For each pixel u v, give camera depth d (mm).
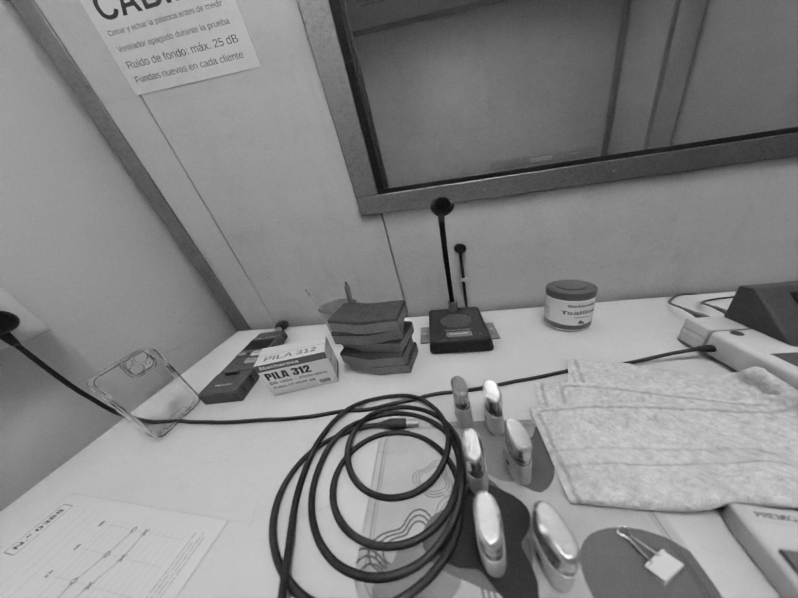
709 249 483
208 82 404
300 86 398
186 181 486
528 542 202
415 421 312
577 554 150
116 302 473
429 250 523
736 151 396
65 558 236
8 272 360
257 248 547
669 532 197
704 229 465
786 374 271
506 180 439
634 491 213
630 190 441
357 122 411
